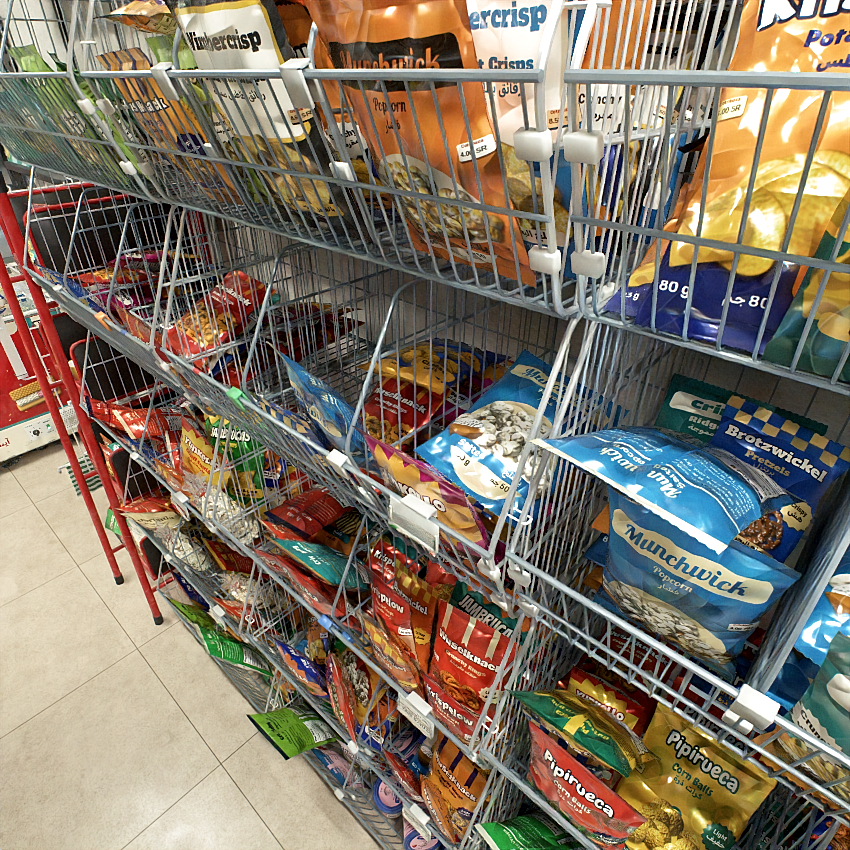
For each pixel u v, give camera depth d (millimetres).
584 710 710
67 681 1911
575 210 375
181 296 1339
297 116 478
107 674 1935
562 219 461
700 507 395
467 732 840
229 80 518
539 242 402
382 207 496
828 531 539
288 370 704
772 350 366
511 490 514
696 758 772
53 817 1558
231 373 1148
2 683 1902
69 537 2502
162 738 1749
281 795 1612
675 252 394
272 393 1139
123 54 633
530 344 1036
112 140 766
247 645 1739
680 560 496
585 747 639
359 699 1303
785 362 366
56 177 1702
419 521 584
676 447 466
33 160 1224
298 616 1600
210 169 712
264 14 448
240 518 1213
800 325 341
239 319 1053
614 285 479
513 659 807
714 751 770
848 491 540
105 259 1446
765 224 350
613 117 365
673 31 409
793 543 544
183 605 1890
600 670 937
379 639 904
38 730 1767
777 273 317
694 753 777
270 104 510
